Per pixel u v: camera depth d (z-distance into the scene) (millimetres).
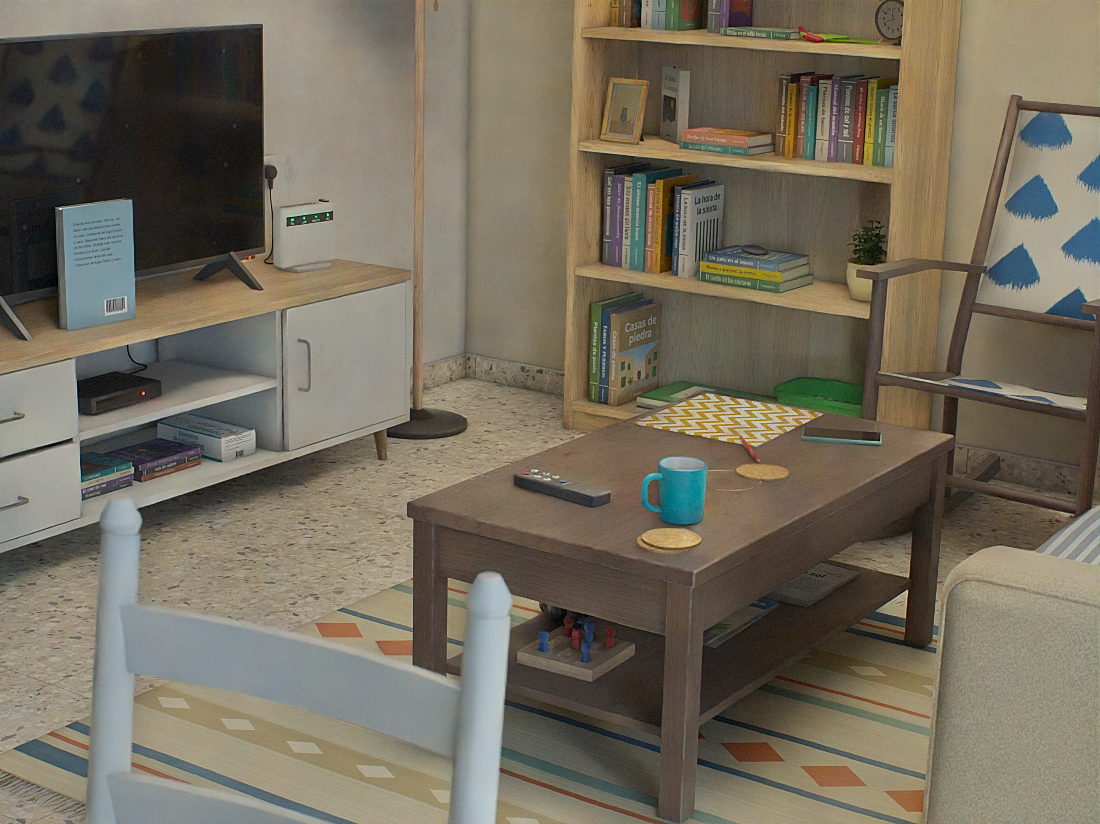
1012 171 4554
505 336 5763
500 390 5721
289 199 5091
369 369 4801
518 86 5553
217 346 4638
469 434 5237
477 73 5628
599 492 3198
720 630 3429
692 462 3147
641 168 5264
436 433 5185
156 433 4732
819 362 5144
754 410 3822
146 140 4322
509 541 3085
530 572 3100
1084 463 3932
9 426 3865
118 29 4495
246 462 4506
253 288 4583
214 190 4530
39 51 4026
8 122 3989
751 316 5236
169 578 4072
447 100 5585
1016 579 2425
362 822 2996
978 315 4878
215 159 4515
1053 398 4328
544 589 3090
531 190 5601
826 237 5057
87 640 3720
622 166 5229
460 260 5768
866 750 3297
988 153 4775
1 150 3987
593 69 5106
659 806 3028
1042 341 4793
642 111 5044
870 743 3325
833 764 3240
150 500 4238
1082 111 4446
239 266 4595
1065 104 4477
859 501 3411
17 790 3081
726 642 3400
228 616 3864
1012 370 4854
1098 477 4767
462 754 1324
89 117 4171
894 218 4618
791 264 4951
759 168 4806
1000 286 4512
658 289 5391
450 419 5296
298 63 5030
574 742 3304
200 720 3355
